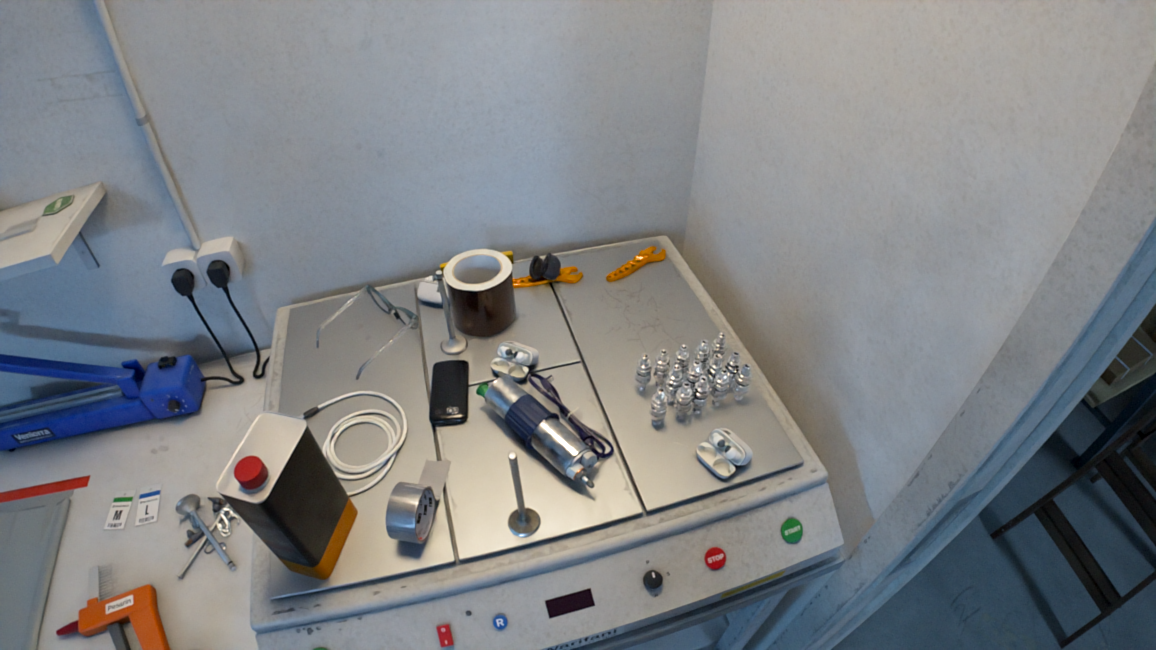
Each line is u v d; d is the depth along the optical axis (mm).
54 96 653
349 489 723
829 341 828
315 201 940
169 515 802
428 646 633
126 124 729
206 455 893
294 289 1042
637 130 1051
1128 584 1488
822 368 859
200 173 830
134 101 699
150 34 662
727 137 990
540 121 980
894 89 591
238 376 1020
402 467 753
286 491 535
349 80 823
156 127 753
